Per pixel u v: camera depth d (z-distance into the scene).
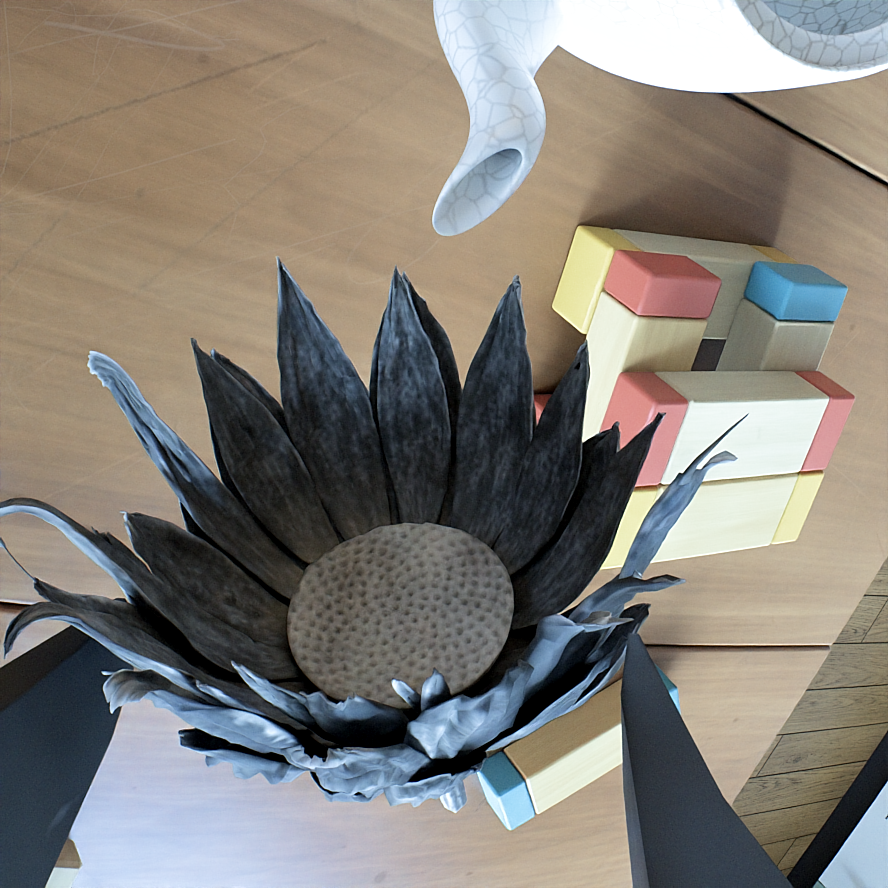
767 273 0.323
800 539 0.437
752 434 0.305
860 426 0.428
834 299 0.329
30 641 0.256
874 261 0.390
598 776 0.397
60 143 0.216
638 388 0.283
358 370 0.283
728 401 0.293
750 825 2.219
